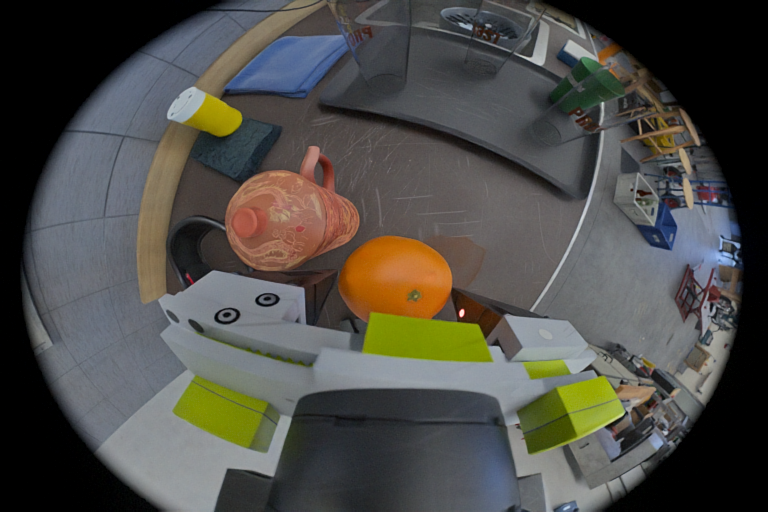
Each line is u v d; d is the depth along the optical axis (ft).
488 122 0.615
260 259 0.427
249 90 0.594
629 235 3.061
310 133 0.710
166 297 0.199
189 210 0.863
